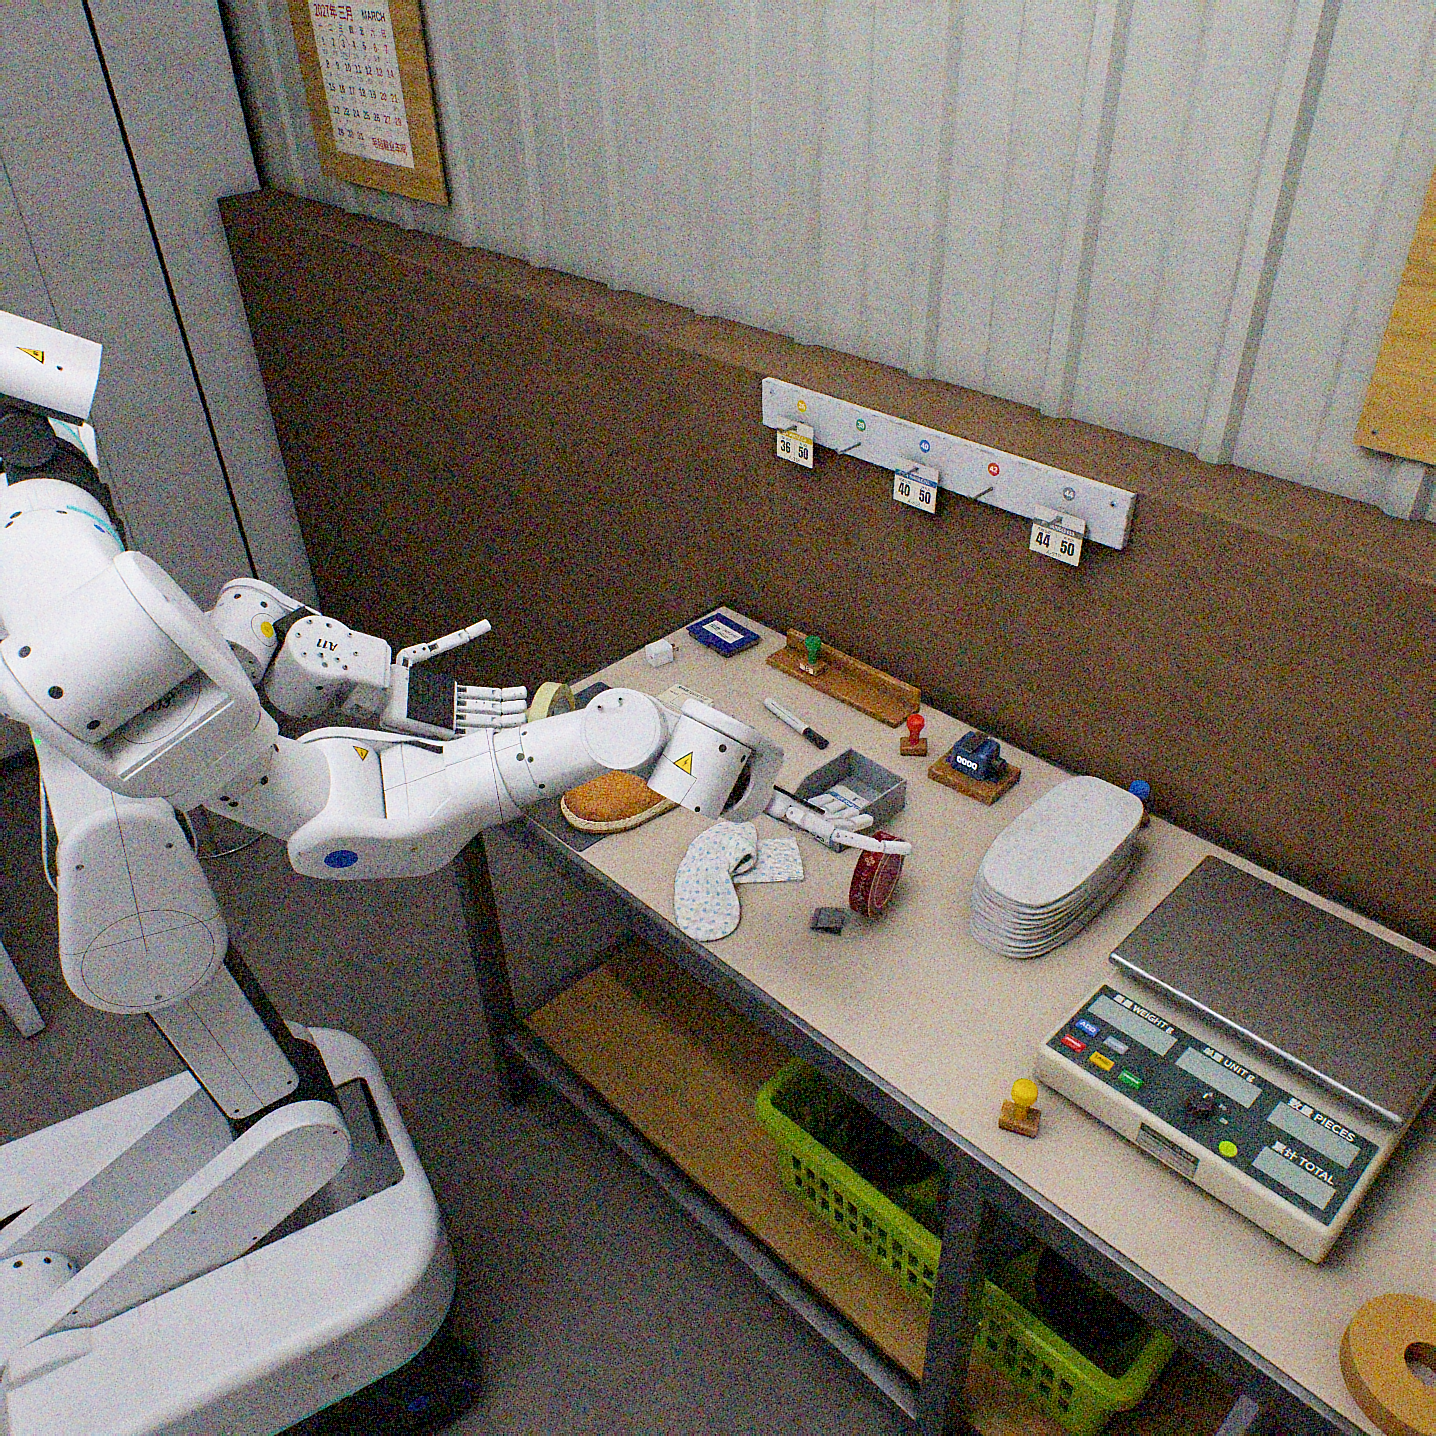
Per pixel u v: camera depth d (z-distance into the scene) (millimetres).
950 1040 1298
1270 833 1497
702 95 1810
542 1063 2024
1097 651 1566
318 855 1099
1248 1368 1022
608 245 2097
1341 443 1370
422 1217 1587
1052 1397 1504
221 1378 1426
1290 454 1417
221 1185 1474
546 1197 2027
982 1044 1292
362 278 2499
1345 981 1225
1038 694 1670
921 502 1631
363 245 2443
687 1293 1885
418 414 2576
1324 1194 1069
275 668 1328
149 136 2670
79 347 1035
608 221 2071
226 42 2702
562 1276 1913
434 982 2423
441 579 2836
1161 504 1409
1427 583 1233
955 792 1637
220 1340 1461
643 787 1584
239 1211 1512
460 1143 2117
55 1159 1674
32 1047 2316
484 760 1135
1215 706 1475
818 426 1728
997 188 1539
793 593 1950
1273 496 1398
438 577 2843
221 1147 1652
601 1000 2112
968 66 1496
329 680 1302
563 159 2106
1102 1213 1129
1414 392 1271
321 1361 1485
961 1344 1383
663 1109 1925
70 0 2467
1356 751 1368
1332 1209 1057
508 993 2032
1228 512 1368
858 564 1814
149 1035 2332
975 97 1507
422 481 2694
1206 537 1387
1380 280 1270
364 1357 1524
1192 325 1434
